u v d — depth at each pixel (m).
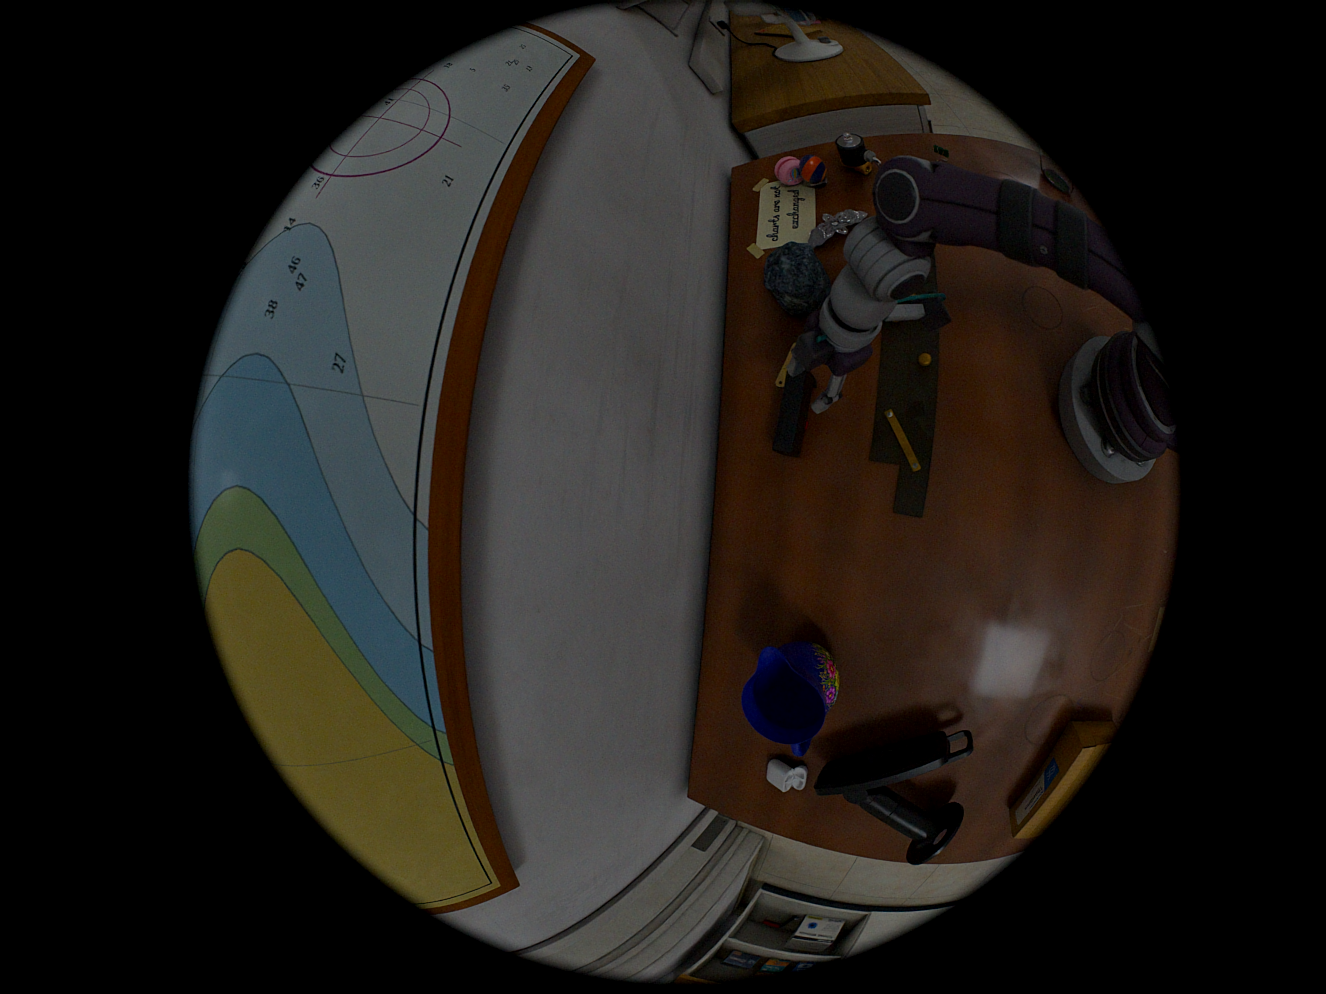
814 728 0.318
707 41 0.396
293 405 0.113
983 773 0.273
